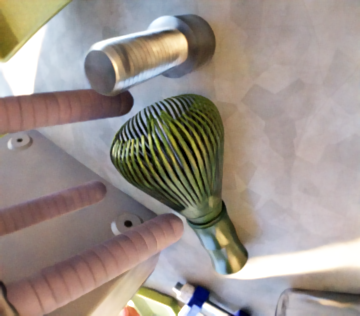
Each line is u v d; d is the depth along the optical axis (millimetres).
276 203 157
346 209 133
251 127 141
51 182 227
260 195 160
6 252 169
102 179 243
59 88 213
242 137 147
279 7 102
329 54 102
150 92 164
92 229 203
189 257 238
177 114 159
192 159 111
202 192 129
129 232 121
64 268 94
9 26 151
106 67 84
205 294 244
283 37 108
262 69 121
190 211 139
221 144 123
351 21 90
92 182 185
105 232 204
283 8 102
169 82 153
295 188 145
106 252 107
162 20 113
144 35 98
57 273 91
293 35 106
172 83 153
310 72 110
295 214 153
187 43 113
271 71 120
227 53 126
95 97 128
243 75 128
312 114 119
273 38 111
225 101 141
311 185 138
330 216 141
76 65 187
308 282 176
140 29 144
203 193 130
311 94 115
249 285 214
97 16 154
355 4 85
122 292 202
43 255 176
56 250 182
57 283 88
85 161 247
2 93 281
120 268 109
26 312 77
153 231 126
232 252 167
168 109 157
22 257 170
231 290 232
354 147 115
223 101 142
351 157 118
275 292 201
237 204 174
